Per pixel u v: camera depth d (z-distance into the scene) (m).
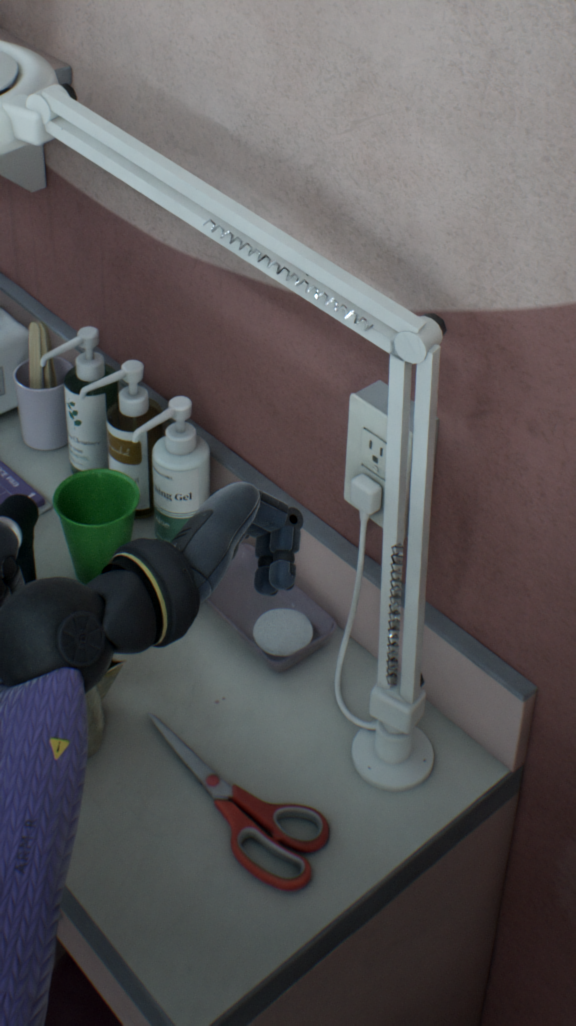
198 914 1.018
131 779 1.123
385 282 1.083
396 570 1.032
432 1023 1.248
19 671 0.727
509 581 1.084
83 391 1.306
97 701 1.136
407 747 1.125
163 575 0.778
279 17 1.078
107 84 1.319
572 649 1.050
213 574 0.798
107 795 1.109
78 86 1.364
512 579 1.080
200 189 0.992
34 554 1.356
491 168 0.949
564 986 1.210
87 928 1.021
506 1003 1.296
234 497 0.839
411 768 1.128
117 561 0.794
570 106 0.876
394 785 1.115
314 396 1.215
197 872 1.049
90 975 1.099
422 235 1.030
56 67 1.353
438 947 1.180
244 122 1.162
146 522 1.401
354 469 1.141
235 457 1.349
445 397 1.071
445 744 1.160
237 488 0.848
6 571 1.004
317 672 1.228
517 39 0.892
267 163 1.155
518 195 0.938
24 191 1.538
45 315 1.573
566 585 1.031
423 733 1.162
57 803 0.703
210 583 0.797
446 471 1.101
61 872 0.700
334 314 0.964
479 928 1.232
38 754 0.704
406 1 0.961
